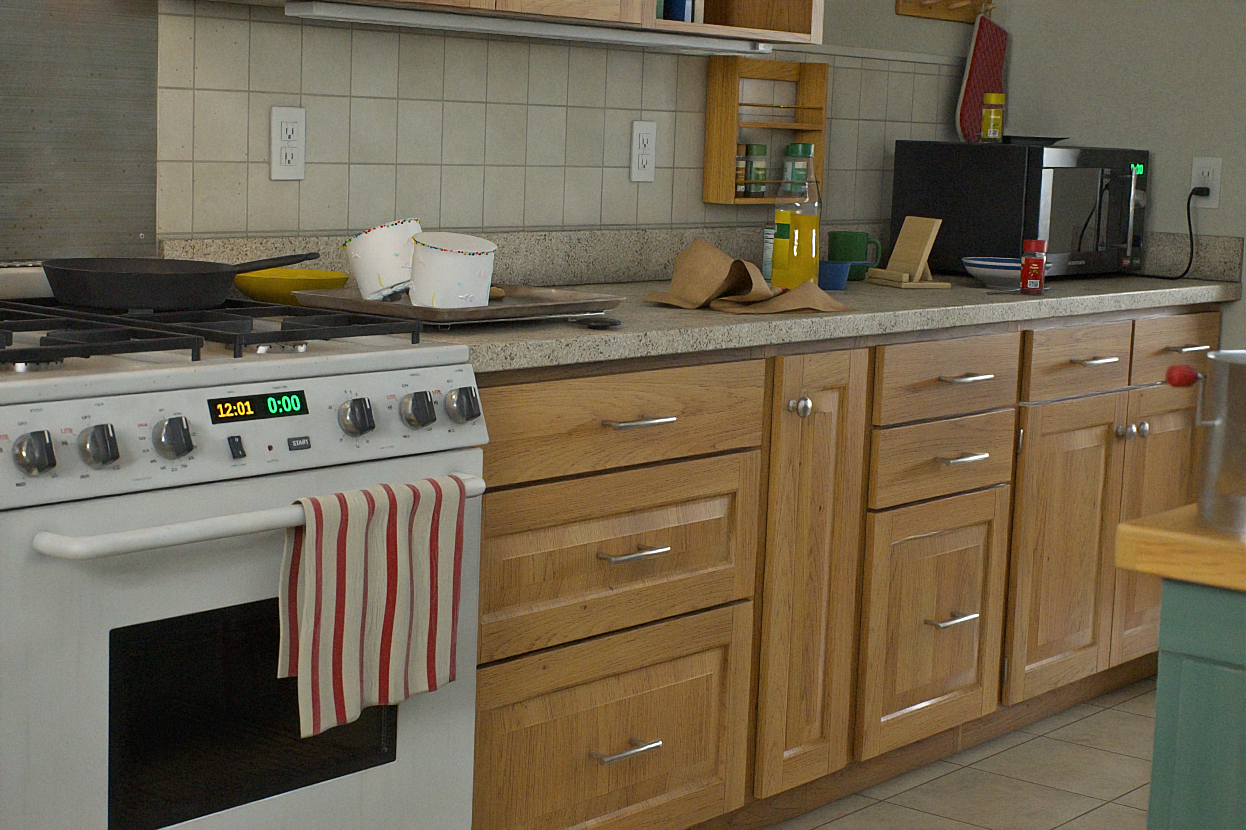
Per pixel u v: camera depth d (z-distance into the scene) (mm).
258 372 2558
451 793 2869
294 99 3406
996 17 5093
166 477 2421
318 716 2551
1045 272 4329
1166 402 4649
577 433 3107
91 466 2340
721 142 4224
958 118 4918
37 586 2309
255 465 2523
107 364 2597
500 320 3093
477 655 2994
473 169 3745
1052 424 4250
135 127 3167
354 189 3530
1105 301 4301
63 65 3056
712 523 3395
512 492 3011
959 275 4676
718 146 4230
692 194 4240
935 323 3796
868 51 4664
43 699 2332
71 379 2350
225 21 3280
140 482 2392
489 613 3015
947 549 3988
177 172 3242
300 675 2527
